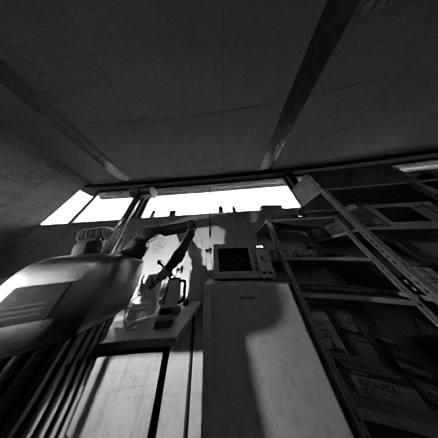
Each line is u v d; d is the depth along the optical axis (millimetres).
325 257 850
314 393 447
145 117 1548
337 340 796
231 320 556
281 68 1249
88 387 907
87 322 414
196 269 1260
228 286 633
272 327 534
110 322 541
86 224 1803
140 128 1652
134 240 660
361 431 516
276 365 479
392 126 1819
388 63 1322
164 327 558
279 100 1451
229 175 2405
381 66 1331
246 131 1703
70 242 1634
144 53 1148
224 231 1509
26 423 347
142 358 940
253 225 1525
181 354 927
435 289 696
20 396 350
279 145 1914
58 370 384
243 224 1548
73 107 1495
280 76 1292
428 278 791
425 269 814
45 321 372
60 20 1069
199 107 1462
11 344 355
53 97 1436
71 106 1489
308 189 1425
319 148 2011
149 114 1520
